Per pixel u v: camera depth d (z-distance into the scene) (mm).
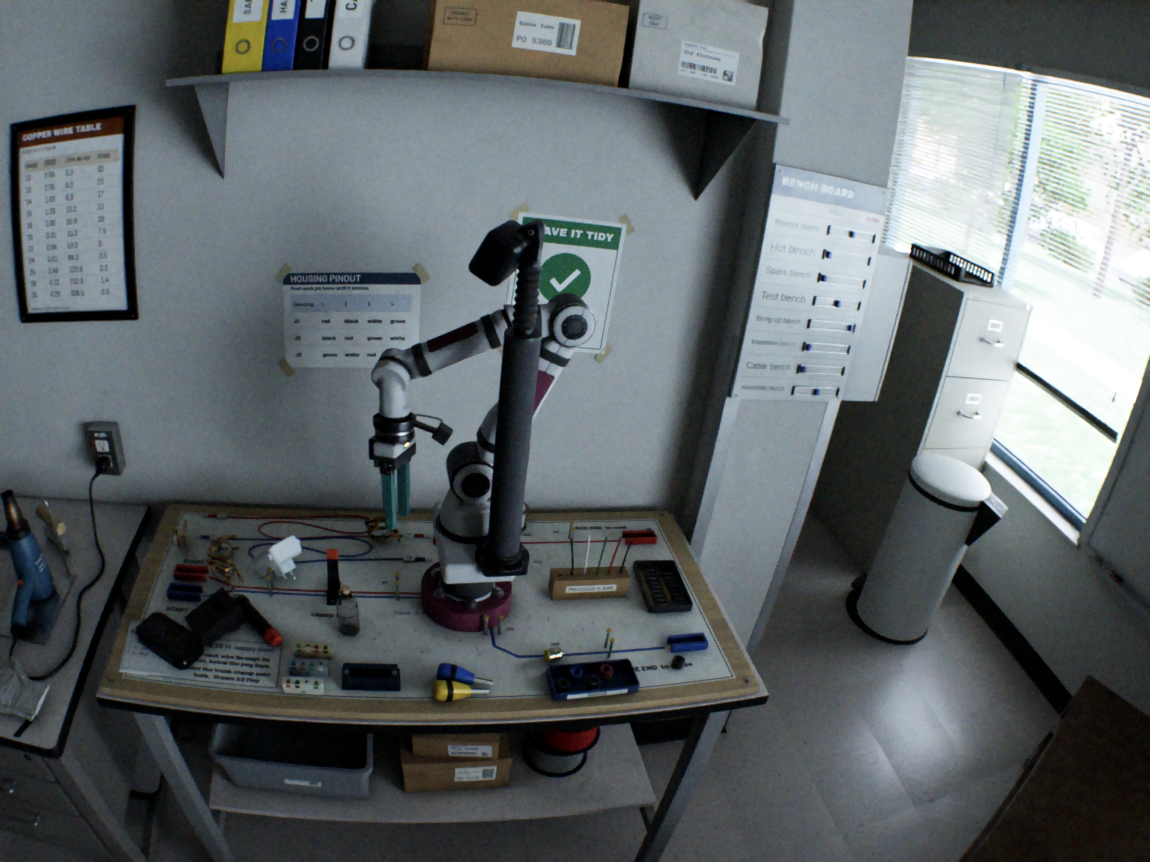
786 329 1461
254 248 1272
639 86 1059
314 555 1380
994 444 2794
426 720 1069
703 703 1171
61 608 1089
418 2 1125
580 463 1630
